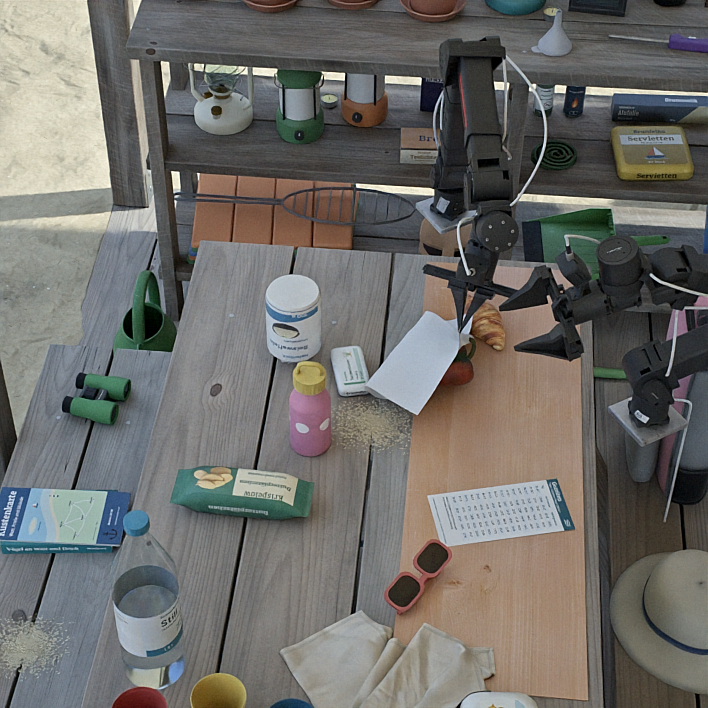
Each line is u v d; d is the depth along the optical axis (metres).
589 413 2.592
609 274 2.300
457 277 2.492
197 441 2.537
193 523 2.414
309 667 2.225
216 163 3.494
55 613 2.658
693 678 2.565
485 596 2.318
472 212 2.947
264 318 2.749
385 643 2.234
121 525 2.760
